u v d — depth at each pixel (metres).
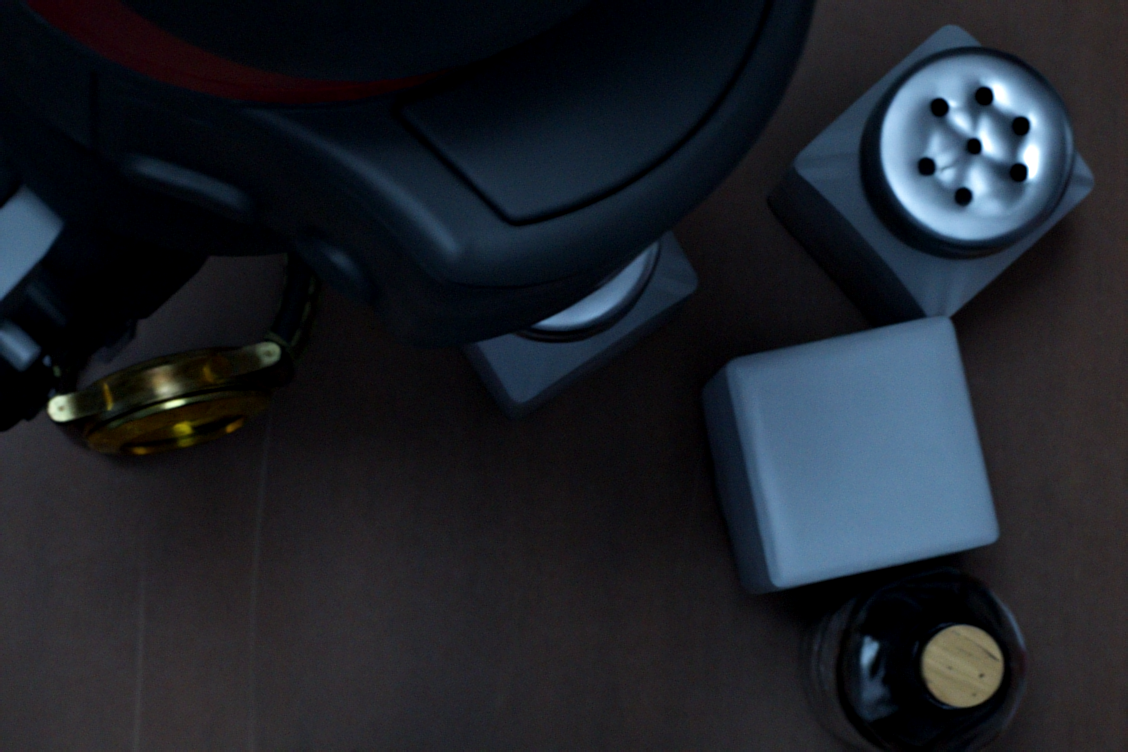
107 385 0.663
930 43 0.650
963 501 0.608
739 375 0.609
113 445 0.672
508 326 0.382
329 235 0.370
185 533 0.698
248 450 0.700
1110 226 0.712
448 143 0.343
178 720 0.694
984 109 0.615
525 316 0.377
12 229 0.455
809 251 0.705
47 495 0.697
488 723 0.696
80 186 0.422
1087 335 0.709
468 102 0.344
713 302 0.707
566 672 0.698
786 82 0.355
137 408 0.660
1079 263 0.711
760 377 0.609
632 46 0.347
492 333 0.385
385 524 0.699
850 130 0.643
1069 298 0.710
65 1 0.322
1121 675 0.703
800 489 0.607
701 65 0.349
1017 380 0.708
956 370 0.611
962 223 0.613
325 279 0.383
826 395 0.609
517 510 0.701
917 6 0.714
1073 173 0.648
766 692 0.699
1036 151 0.615
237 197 0.376
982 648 0.601
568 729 0.697
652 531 0.702
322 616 0.697
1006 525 0.705
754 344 0.706
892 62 0.713
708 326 0.706
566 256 0.345
